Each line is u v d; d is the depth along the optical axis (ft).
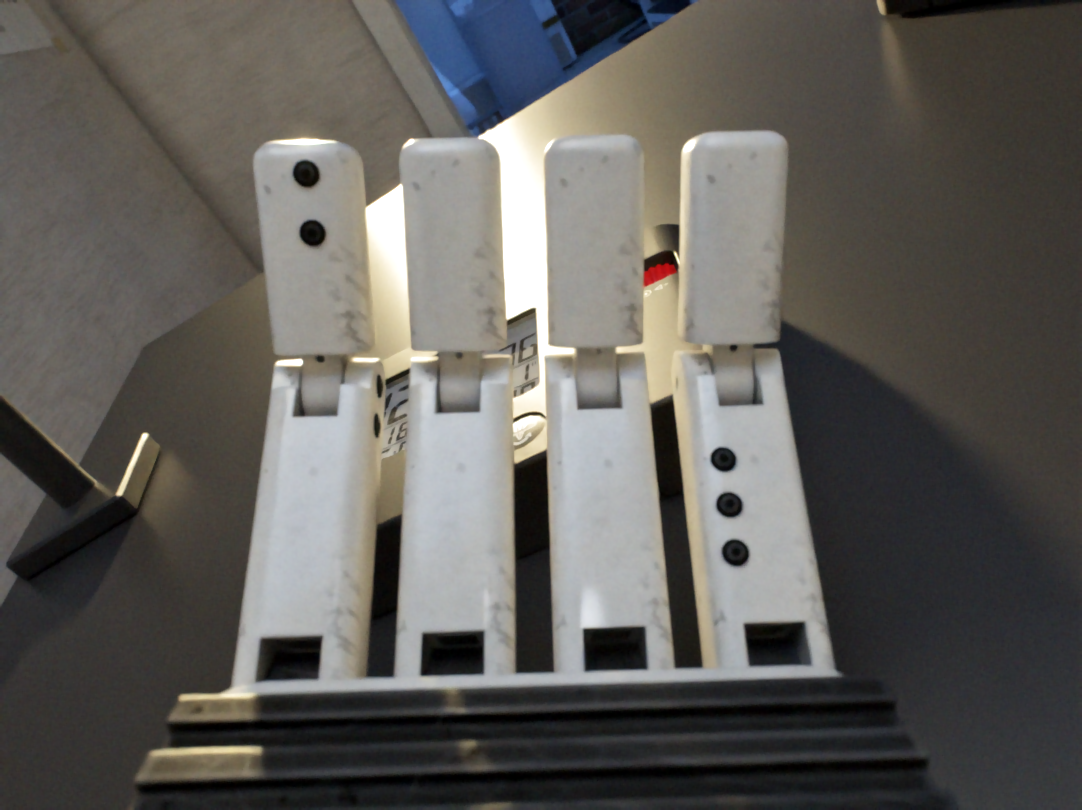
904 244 0.735
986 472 0.501
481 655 0.338
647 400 0.377
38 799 0.727
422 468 0.357
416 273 0.366
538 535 0.641
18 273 2.746
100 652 0.884
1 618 1.096
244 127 4.940
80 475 1.197
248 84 4.839
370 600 0.363
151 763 0.242
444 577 0.336
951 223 0.724
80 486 1.193
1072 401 0.511
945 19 1.099
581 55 16.012
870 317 0.677
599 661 0.333
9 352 2.472
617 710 0.259
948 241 0.705
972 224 0.707
